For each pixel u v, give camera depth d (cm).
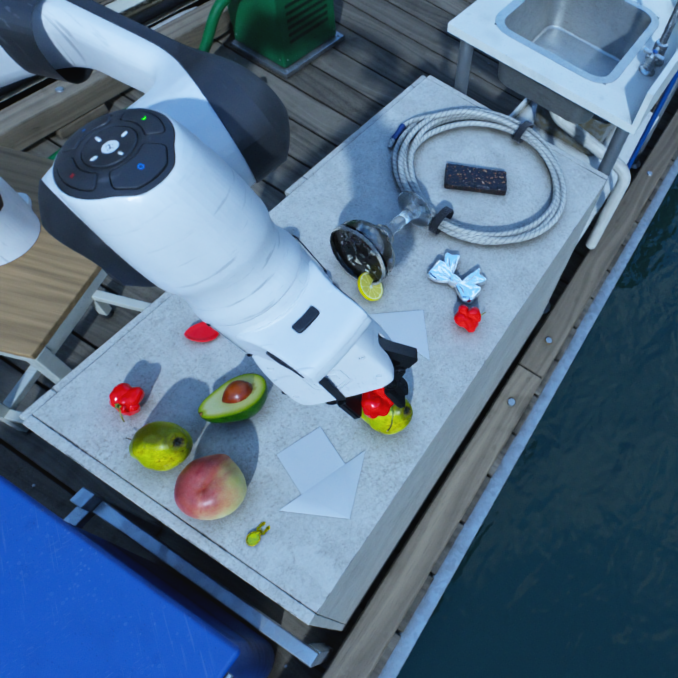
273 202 197.9
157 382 83.4
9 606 75.8
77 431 77.8
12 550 79.0
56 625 75.8
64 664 74.0
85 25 43.1
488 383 130.7
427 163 116.9
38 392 151.0
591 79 130.1
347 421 86.3
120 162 31.6
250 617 106.6
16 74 46.0
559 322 182.2
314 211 104.8
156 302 90.3
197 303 38.6
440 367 94.1
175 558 108.9
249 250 37.1
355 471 82.7
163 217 32.4
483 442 156.6
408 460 85.3
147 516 141.8
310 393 52.5
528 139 123.9
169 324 88.2
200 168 33.6
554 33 162.7
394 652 141.2
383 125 119.7
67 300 96.5
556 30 163.7
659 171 229.9
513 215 114.6
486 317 100.9
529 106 209.5
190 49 43.3
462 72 140.1
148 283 39.5
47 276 97.9
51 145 190.7
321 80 233.7
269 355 41.1
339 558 76.6
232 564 73.7
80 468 144.0
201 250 34.7
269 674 130.9
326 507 79.4
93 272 100.2
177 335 87.6
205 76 41.5
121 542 137.9
